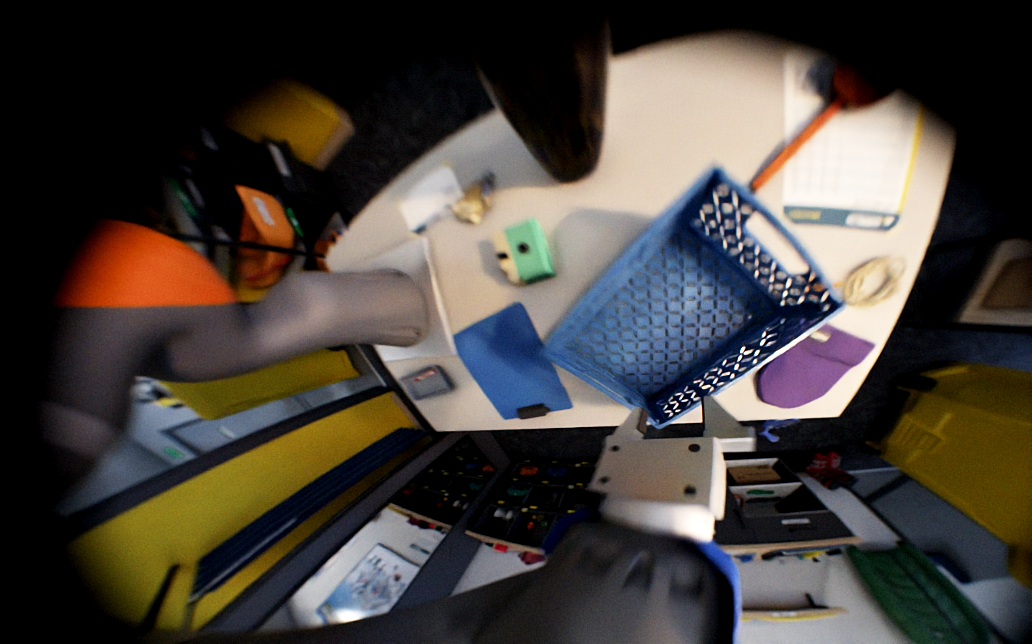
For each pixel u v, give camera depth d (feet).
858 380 0.754
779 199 0.348
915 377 1.550
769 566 2.384
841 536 1.632
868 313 0.516
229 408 2.028
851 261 0.405
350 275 0.634
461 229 0.696
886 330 0.521
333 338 0.713
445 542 3.238
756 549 2.016
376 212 0.600
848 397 0.845
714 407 0.371
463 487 4.007
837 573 1.748
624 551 0.197
